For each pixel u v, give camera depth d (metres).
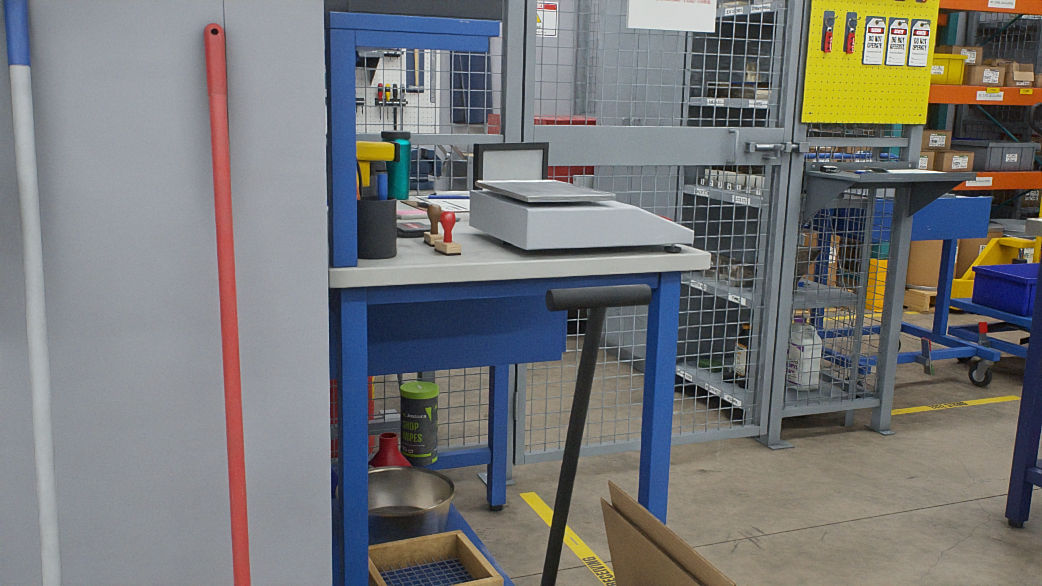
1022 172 5.913
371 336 2.160
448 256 1.709
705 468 3.213
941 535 2.769
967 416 3.820
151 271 1.399
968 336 4.486
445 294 1.693
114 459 1.433
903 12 3.236
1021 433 2.785
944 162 5.710
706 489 3.042
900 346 4.674
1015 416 3.837
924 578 2.518
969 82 5.695
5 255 1.325
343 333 1.632
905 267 3.487
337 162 1.540
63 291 1.361
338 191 1.550
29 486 1.397
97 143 1.339
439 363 2.234
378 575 1.947
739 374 3.809
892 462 3.314
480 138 2.808
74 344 1.380
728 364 4.019
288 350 1.496
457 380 4.103
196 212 1.405
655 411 1.897
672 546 1.293
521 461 3.064
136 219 1.377
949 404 3.962
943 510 2.938
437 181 5.683
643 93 4.095
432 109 5.567
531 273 1.694
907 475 3.203
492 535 2.689
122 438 1.431
